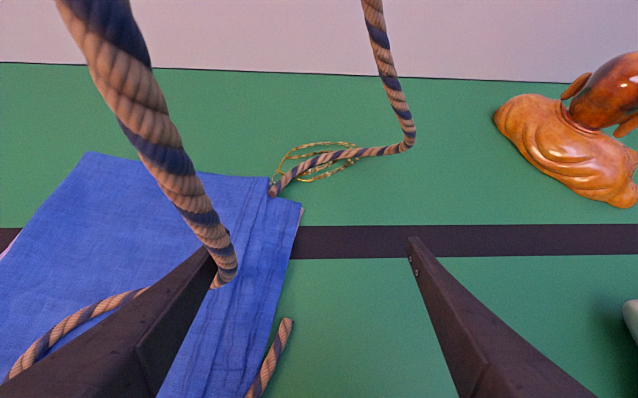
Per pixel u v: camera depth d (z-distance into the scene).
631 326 0.172
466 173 0.256
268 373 0.156
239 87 0.306
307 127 0.278
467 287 0.198
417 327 0.181
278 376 0.163
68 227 0.189
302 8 0.270
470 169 0.259
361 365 0.168
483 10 0.274
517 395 0.057
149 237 0.191
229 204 0.209
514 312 0.190
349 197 0.234
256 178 0.227
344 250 0.208
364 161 0.257
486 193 0.244
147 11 0.269
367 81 0.325
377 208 0.230
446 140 0.278
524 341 0.071
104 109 0.276
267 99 0.298
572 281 0.204
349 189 0.239
